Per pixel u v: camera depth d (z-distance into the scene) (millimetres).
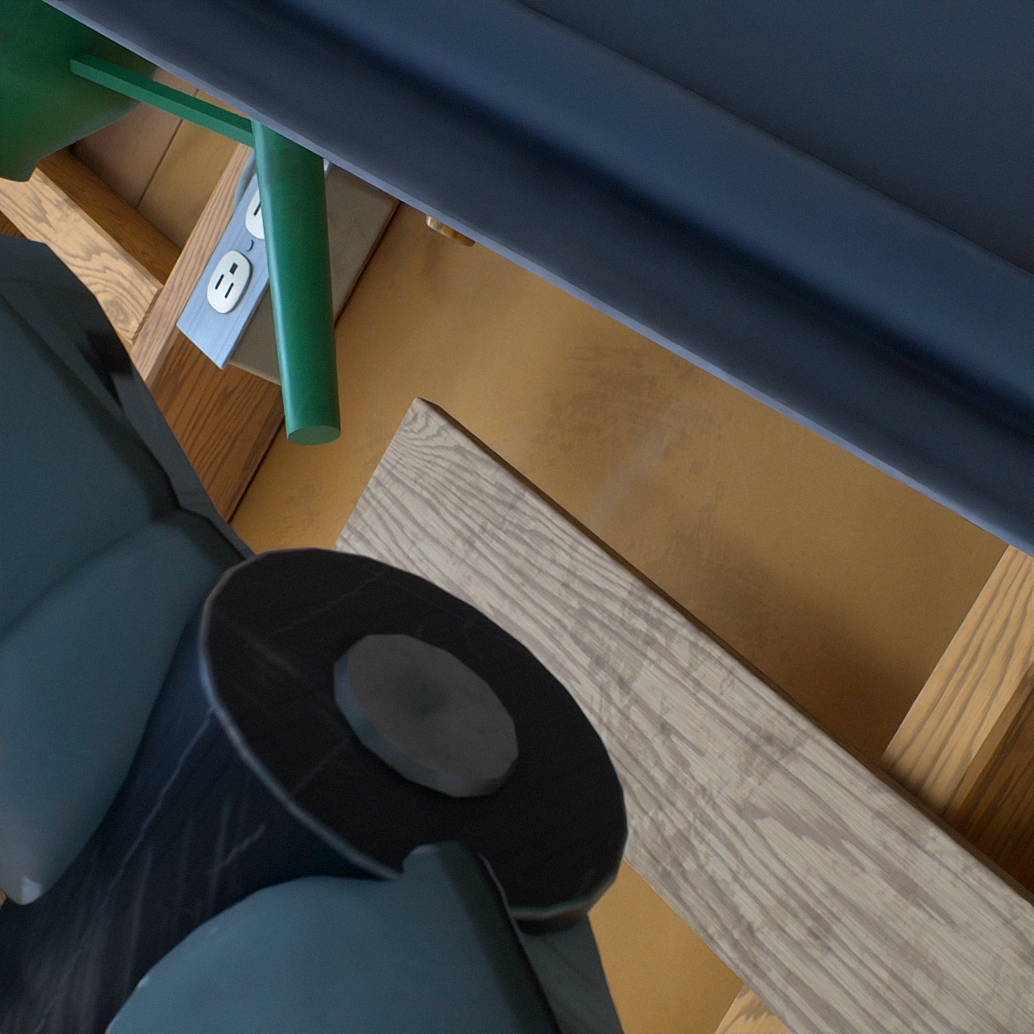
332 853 54
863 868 675
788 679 880
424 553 902
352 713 58
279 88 208
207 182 1400
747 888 709
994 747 684
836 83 206
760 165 196
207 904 56
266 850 54
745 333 196
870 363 196
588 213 203
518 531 859
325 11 209
